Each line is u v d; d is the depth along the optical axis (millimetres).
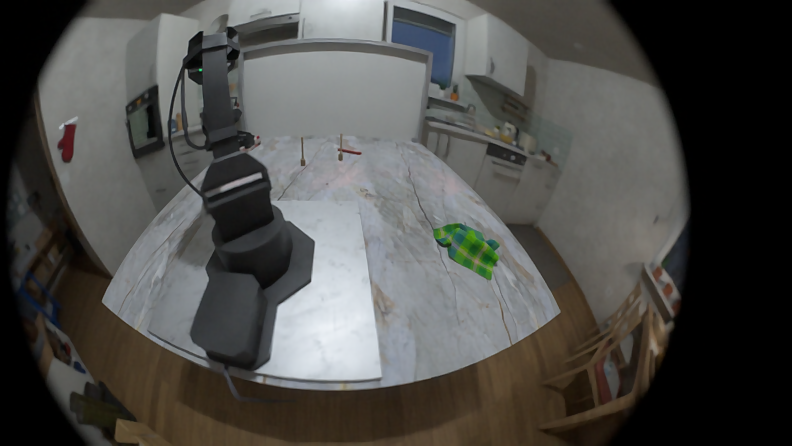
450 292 296
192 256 305
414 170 717
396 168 715
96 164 470
